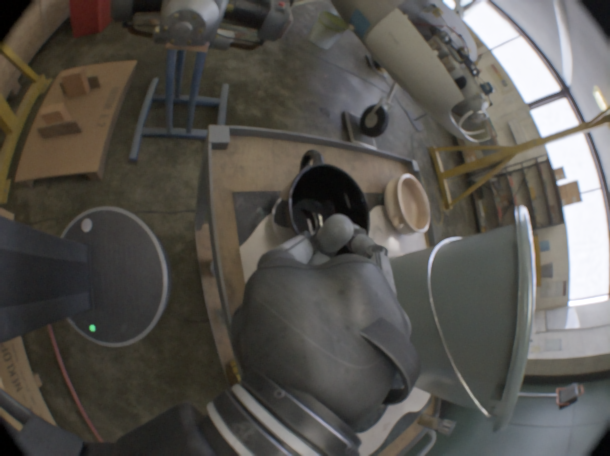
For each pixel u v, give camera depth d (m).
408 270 0.254
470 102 0.819
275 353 0.066
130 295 0.573
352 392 0.058
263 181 0.299
